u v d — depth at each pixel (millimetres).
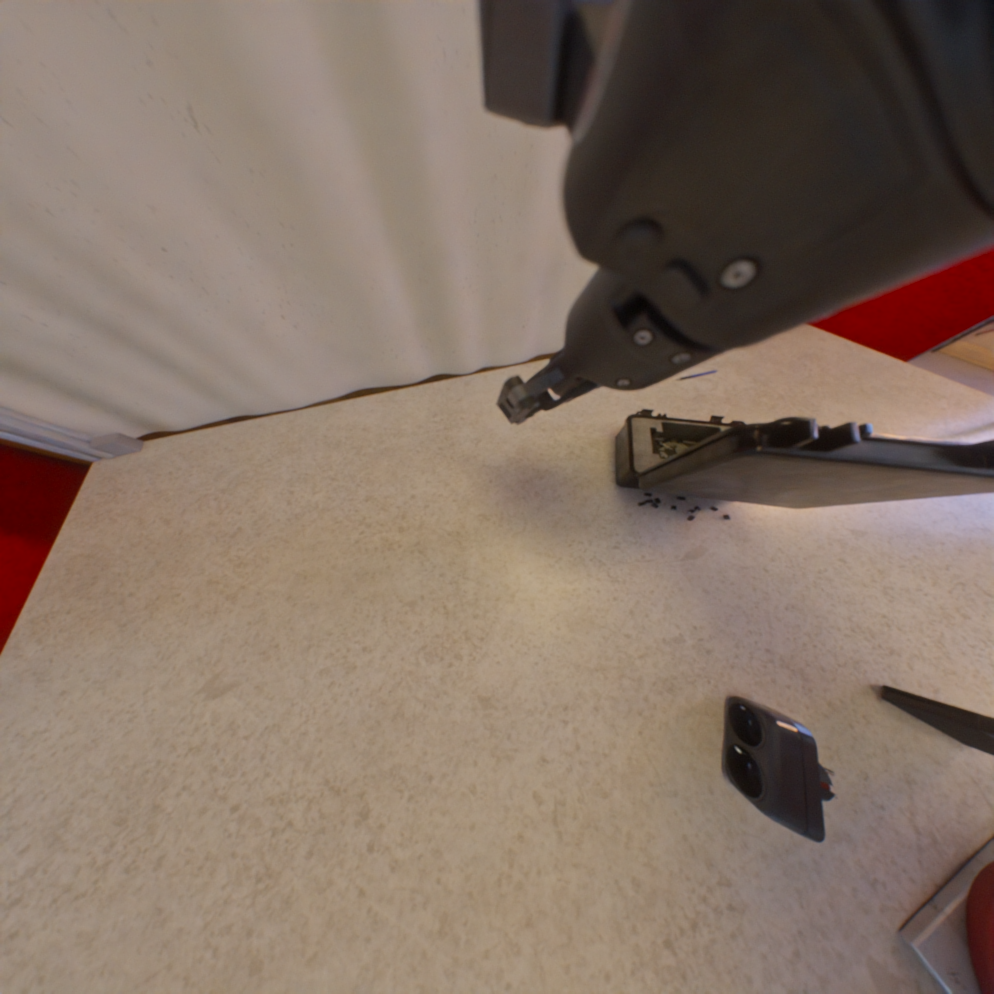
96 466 441
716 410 530
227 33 203
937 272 709
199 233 292
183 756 243
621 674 279
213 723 256
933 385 581
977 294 676
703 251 61
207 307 346
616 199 55
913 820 222
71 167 230
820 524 383
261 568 343
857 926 193
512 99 83
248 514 389
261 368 437
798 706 265
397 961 184
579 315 108
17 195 231
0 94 196
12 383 355
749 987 179
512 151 311
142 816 222
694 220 56
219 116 236
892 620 310
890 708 264
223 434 486
